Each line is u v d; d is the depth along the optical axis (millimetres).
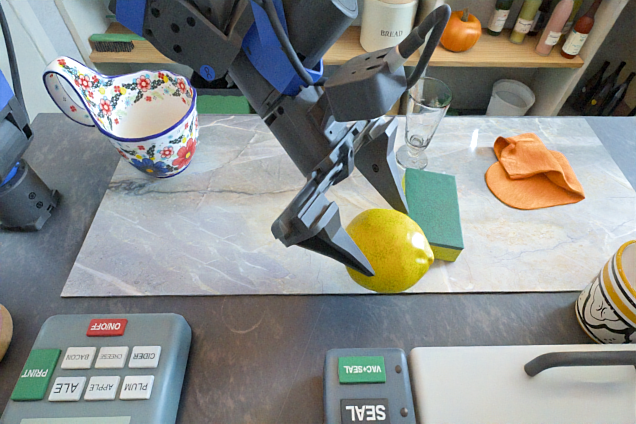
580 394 270
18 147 364
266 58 250
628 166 510
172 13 220
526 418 260
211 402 319
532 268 404
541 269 404
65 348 300
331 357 281
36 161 485
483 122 553
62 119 536
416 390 274
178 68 1816
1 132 347
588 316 351
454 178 438
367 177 352
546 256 414
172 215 434
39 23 1222
